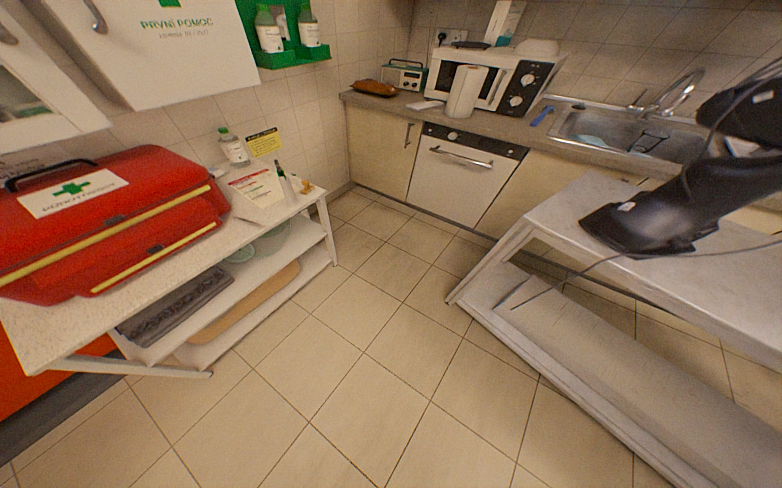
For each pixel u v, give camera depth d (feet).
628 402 2.587
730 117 1.339
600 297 4.218
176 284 1.929
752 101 1.259
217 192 2.283
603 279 4.011
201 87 2.182
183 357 3.071
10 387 2.381
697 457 2.317
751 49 2.884
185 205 2.011
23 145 1.475
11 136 1.424
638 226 1.718
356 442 2.796
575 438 2.865
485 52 3.319
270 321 3.785
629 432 2.599
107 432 2.810
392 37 4.482
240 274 2.984
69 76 1.916
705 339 3.736
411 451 2.752
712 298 1.527
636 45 3.333
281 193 2.783
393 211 5.738
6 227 1.499
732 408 2.544
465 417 2.983
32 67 1.351
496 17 3.407
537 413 3.028
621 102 3.801
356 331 3.704
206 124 2.869
